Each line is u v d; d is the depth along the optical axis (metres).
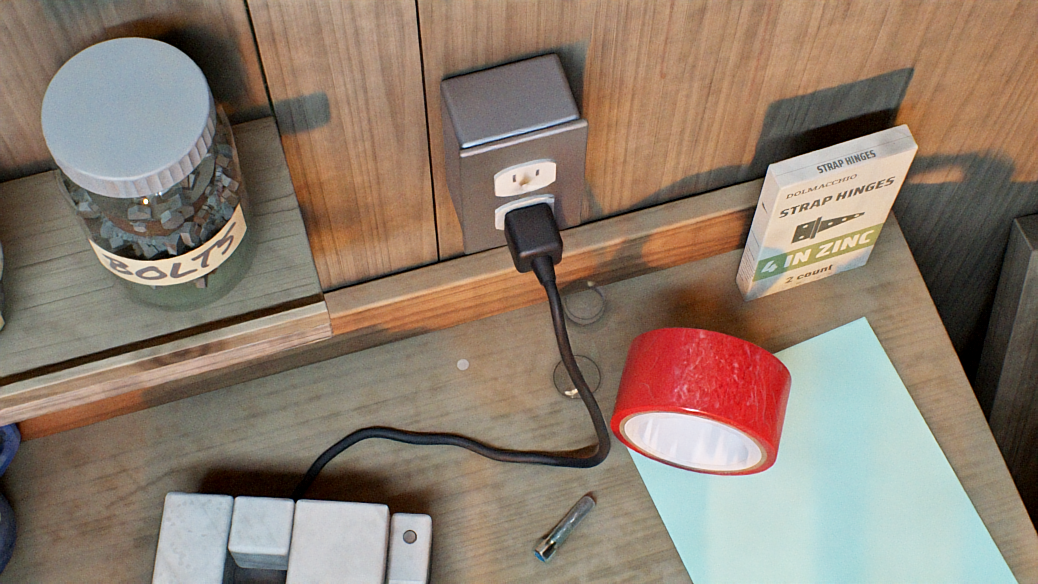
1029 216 1.281
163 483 1.048
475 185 0.866
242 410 1.069
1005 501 1.050
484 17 0.822
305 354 1.065
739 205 1.065
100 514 1.038
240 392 1.075
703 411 0.959
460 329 1.096
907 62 0.999
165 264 0.738
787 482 1.051
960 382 1.084
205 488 1.047
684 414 0.968
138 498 1.043
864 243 1.083
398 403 1.073
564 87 0.855
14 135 0.793
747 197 1.067
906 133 0.979
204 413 1.068
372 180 0.934
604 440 0.975
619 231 1.056
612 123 0.958
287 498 0.982
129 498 1.043
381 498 1.045
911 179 1.158
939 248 1.295
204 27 0.762
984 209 1.250
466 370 1.083
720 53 0.923
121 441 1.059
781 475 1.053
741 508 1.043
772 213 0.991
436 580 1.023
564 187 0.898
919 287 1.114
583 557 1.031
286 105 0.840
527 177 0.869
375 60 0.827
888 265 1.120
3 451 1.023
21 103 0.772
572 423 1.069
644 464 1.055
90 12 0.728
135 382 0.785
